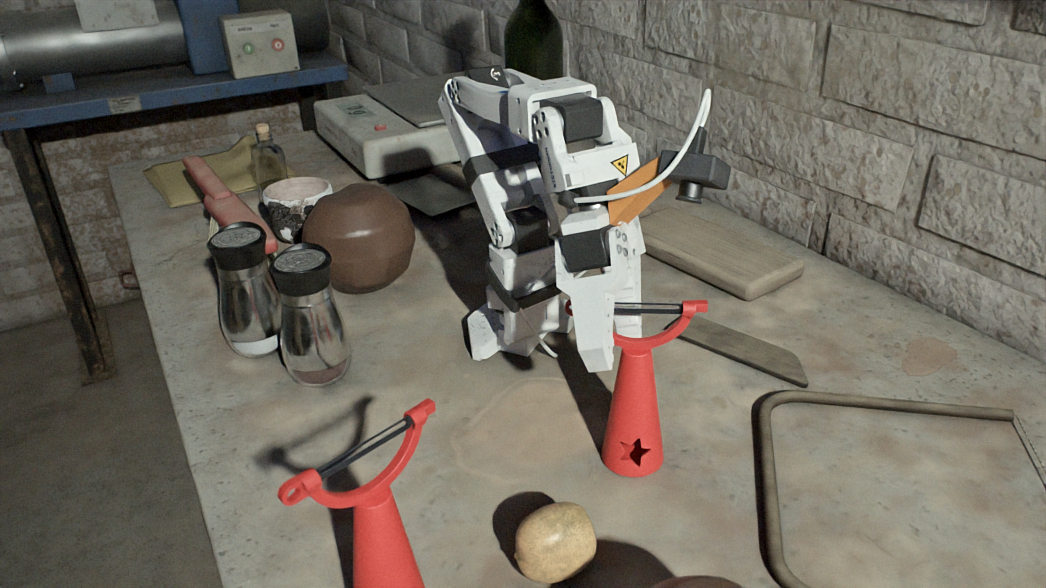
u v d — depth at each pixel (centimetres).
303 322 62.7
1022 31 62.3
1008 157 66.0
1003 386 64.3
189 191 103.9
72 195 220.7
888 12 72.2
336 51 227.9
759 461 57.1
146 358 211.8
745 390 64.6
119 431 184.8
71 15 181.8
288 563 49.7
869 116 76.8
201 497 55.0
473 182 63.2
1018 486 54.3
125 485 168.7
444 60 161.9
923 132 72.2
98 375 204.2
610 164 51.8
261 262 67.0
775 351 68.3
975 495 53.6
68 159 216.9
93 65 186.5
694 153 48.3
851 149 79.4
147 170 112.1
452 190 101.2
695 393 64.4
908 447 58.0
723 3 89.8
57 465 174.8
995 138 66.1
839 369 66.9
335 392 65.5
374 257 76.5
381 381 66.7
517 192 62.7
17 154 176.1
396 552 42.3
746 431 60.0
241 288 66.6
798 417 61.4
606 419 61.6
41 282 225.8
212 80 192.2
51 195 209.5
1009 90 64.1
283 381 67.0
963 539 50.3
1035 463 56.3
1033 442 58.2
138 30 186.9
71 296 193.9
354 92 223.1
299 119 244.6
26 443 181.6
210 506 54.2
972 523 51.4
